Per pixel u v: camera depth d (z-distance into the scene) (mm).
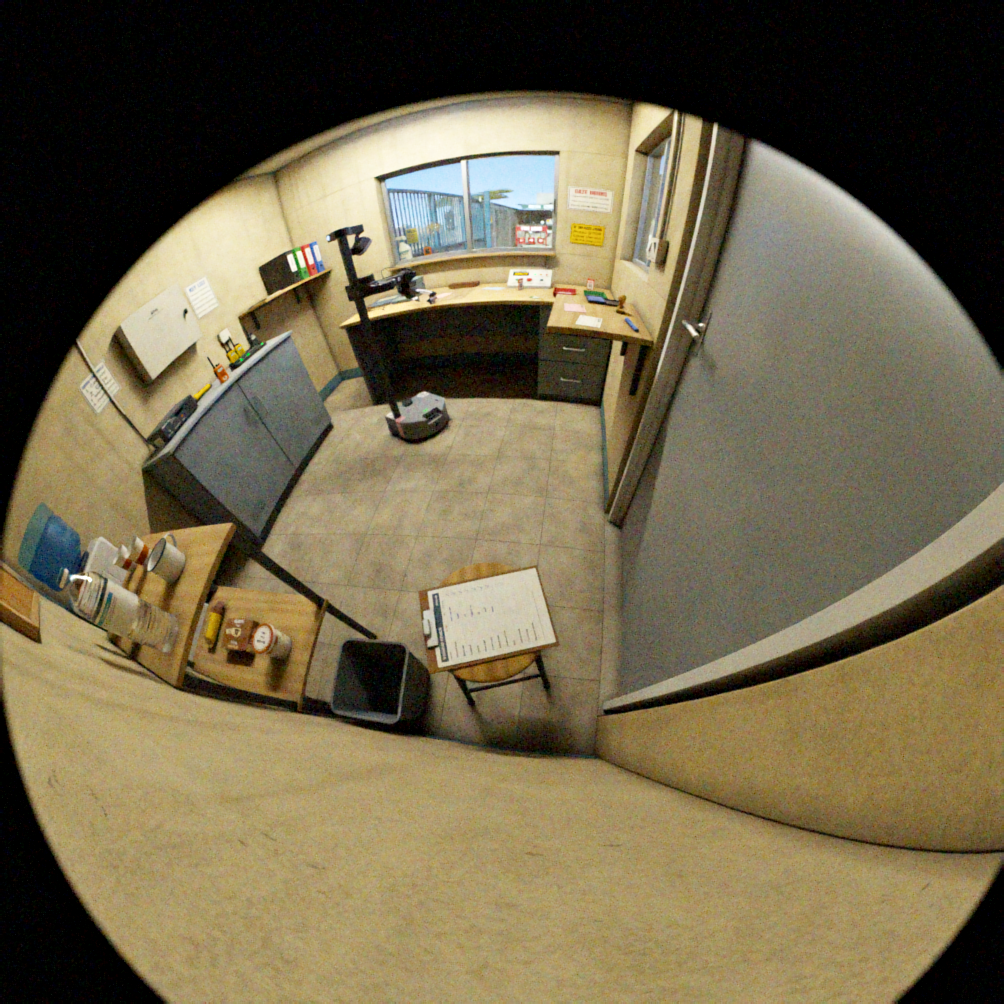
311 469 1662
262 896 59
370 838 158
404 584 1355
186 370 628
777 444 346
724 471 523
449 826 218
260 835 104
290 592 1344
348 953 52
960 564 68
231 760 190
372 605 1320
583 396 1779
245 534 1345
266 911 52
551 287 1297
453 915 96
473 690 1007
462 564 1390
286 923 52
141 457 599
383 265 1112
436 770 458
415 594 1338
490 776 484
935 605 113
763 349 312
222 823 93
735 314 351
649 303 650
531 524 1467
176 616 392
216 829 84
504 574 821
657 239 383
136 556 384
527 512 1492
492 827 233
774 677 393
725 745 340
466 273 1283
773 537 382
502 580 814
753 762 276
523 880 141
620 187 516
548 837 221
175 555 402
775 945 50
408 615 1304
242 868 69
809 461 283
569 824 262
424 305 1172
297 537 1464
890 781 100
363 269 1103
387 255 1034
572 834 232
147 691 227
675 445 781
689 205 199
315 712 854
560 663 1239
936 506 102
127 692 168
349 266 616
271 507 1433
